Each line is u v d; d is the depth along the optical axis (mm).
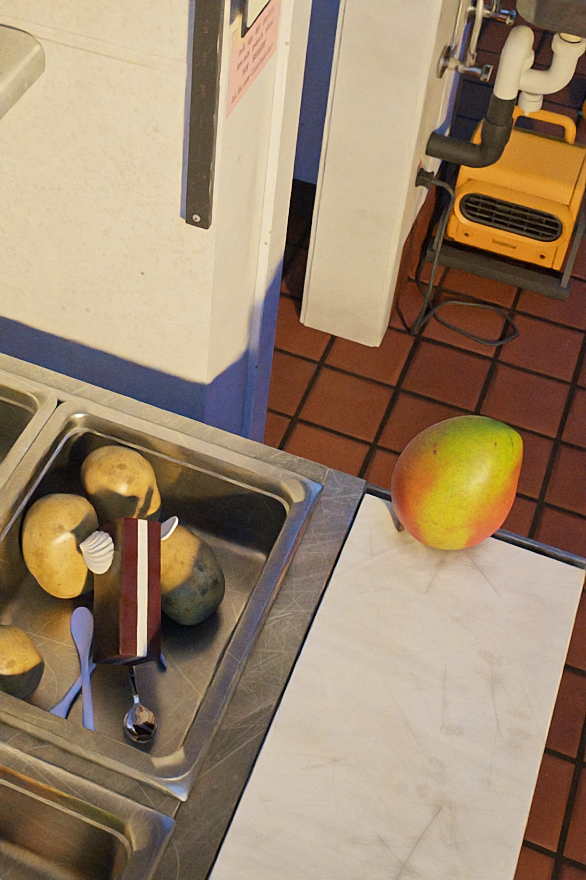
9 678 1106
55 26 1195
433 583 1175
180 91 1182
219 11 1100
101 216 1318
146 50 1169
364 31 2183
